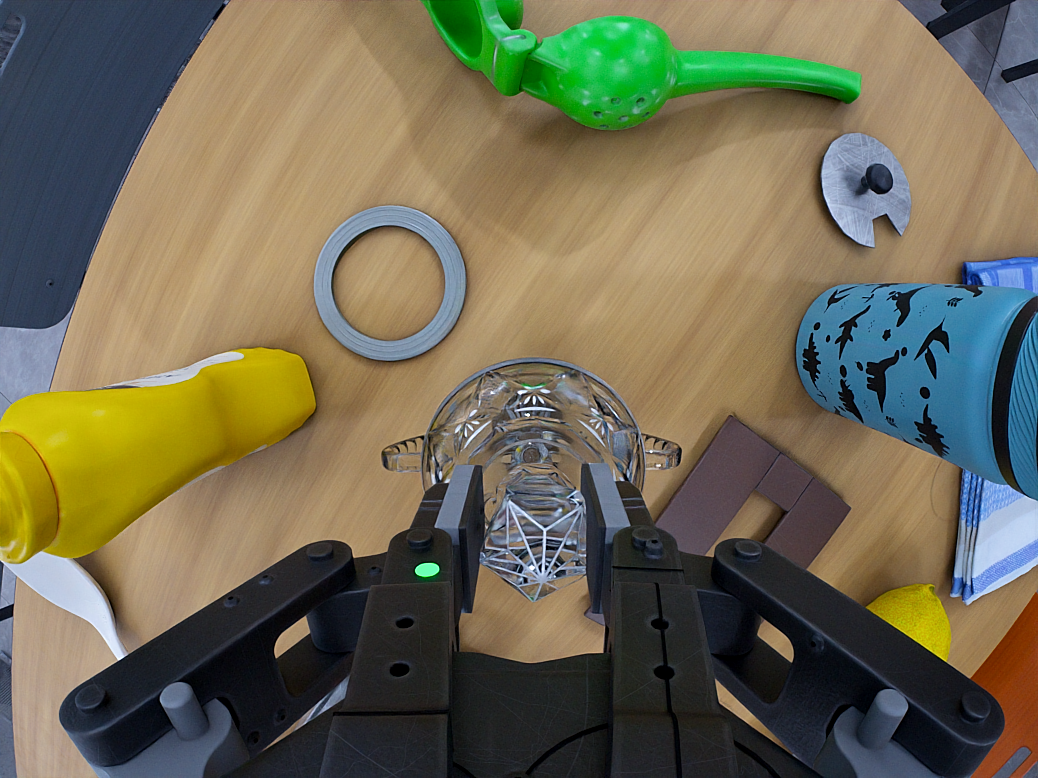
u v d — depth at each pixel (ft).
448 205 0.785
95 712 0.178
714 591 0.270
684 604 0.215
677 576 0.262
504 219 0.784
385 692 0.180
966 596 0.805
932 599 0.751
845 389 0.651
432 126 0.749
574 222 0.774
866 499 0.846
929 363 0.450
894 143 0.648
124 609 1.106
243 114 0.763
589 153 0.738
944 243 0.685
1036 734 0.834
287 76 0.738
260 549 1.003
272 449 0.937
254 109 0.759
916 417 0.495
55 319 1.245
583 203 0.763
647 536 0.294
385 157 0.770
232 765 0.204
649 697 0.167
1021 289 0.346
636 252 0.777
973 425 0.391
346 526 0.966
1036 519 0.760
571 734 0.177
